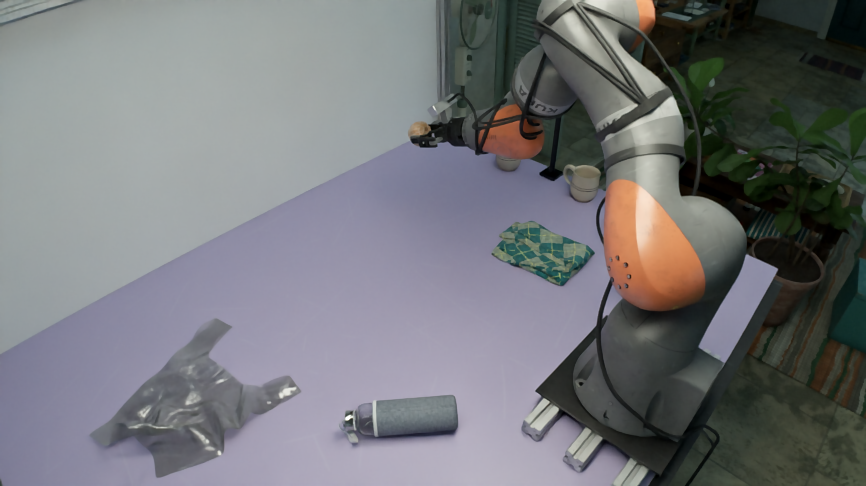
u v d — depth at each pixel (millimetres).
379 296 1323
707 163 2239
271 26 1359
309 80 1528
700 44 5622
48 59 1000
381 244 1487
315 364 1157
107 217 1255
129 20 1090
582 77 799
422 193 1688
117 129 1181
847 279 2298
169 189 1352
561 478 935
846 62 5383
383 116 1817
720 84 4664
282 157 1582
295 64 1468
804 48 5703
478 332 1222
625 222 757
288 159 1602
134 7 1085
